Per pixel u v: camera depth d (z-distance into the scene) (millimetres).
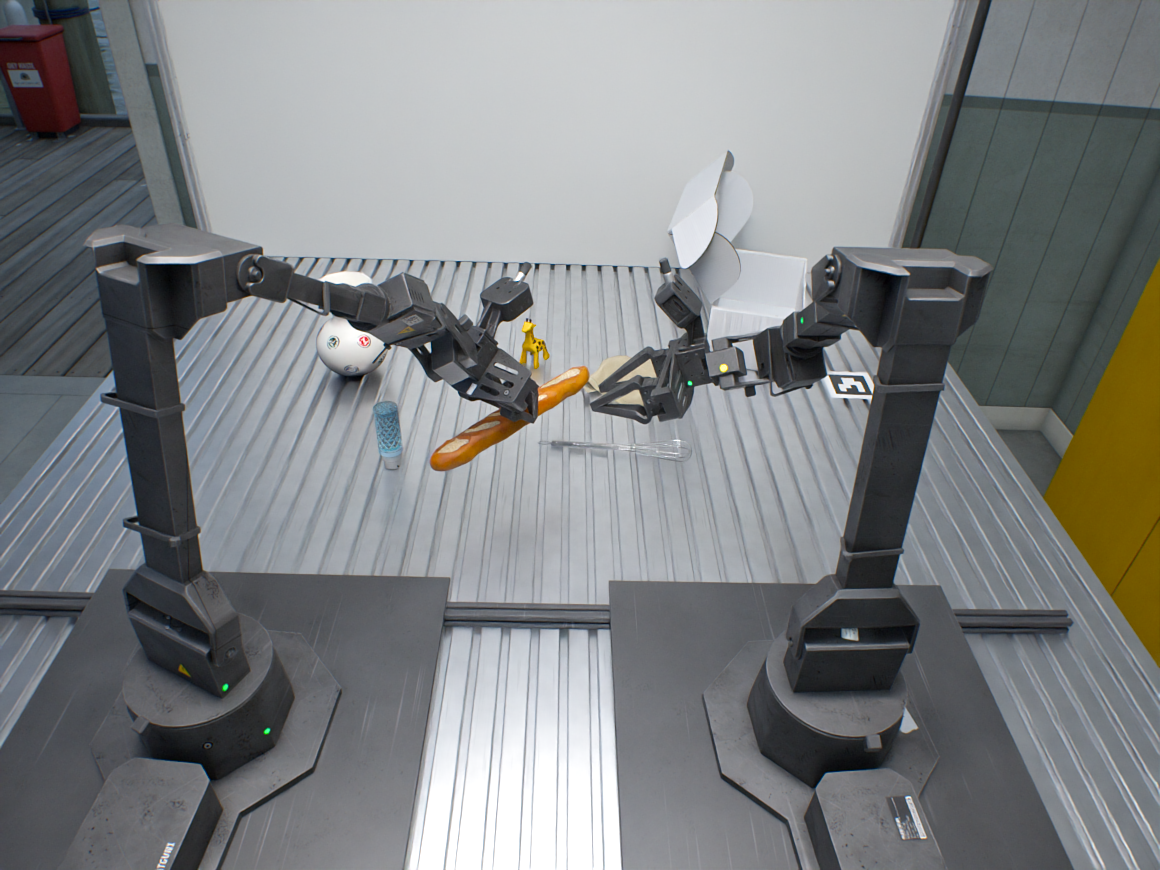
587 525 1028
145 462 577
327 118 1442
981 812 695
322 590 872
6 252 3514
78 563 924
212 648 628
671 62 1393
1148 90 2047
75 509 995
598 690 817
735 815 687
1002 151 2147
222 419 1178
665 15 1347
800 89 1421
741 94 1426
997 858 662
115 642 804
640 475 1094
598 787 744
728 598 886
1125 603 1701
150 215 3891
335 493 1039
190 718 647
